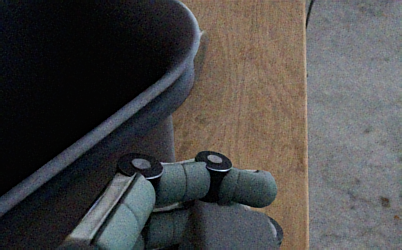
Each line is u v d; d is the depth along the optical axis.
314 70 1.494
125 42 0.184
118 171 0.119
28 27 0.209
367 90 1.421
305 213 0.251
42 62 0.224
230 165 0.138
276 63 0.330
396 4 1.692
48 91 0.236
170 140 0.191
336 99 1.405
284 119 0.295
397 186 1.194
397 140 1.290
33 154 0.253
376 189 1.192
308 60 1.527
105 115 0.271
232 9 0.375
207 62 0.335
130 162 0.122
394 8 1.678
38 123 0.242
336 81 1.455
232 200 0.139
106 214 0.099
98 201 0.112
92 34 0.209
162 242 0.134
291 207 0.253
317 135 1.320
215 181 0.135
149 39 0.168
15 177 0.253
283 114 0.298
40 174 0.114
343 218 1.144
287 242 0.240
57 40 0.224
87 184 0.159
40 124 0.243
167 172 0.125
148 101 0.128
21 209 0.121
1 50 0.204
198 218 0.062
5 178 0.247
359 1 1.719
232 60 0.335
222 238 0.059
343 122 1.345
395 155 1.257
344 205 1.168
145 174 0.119
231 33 0.355
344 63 1.506
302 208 0.253
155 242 0.133
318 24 1.646
